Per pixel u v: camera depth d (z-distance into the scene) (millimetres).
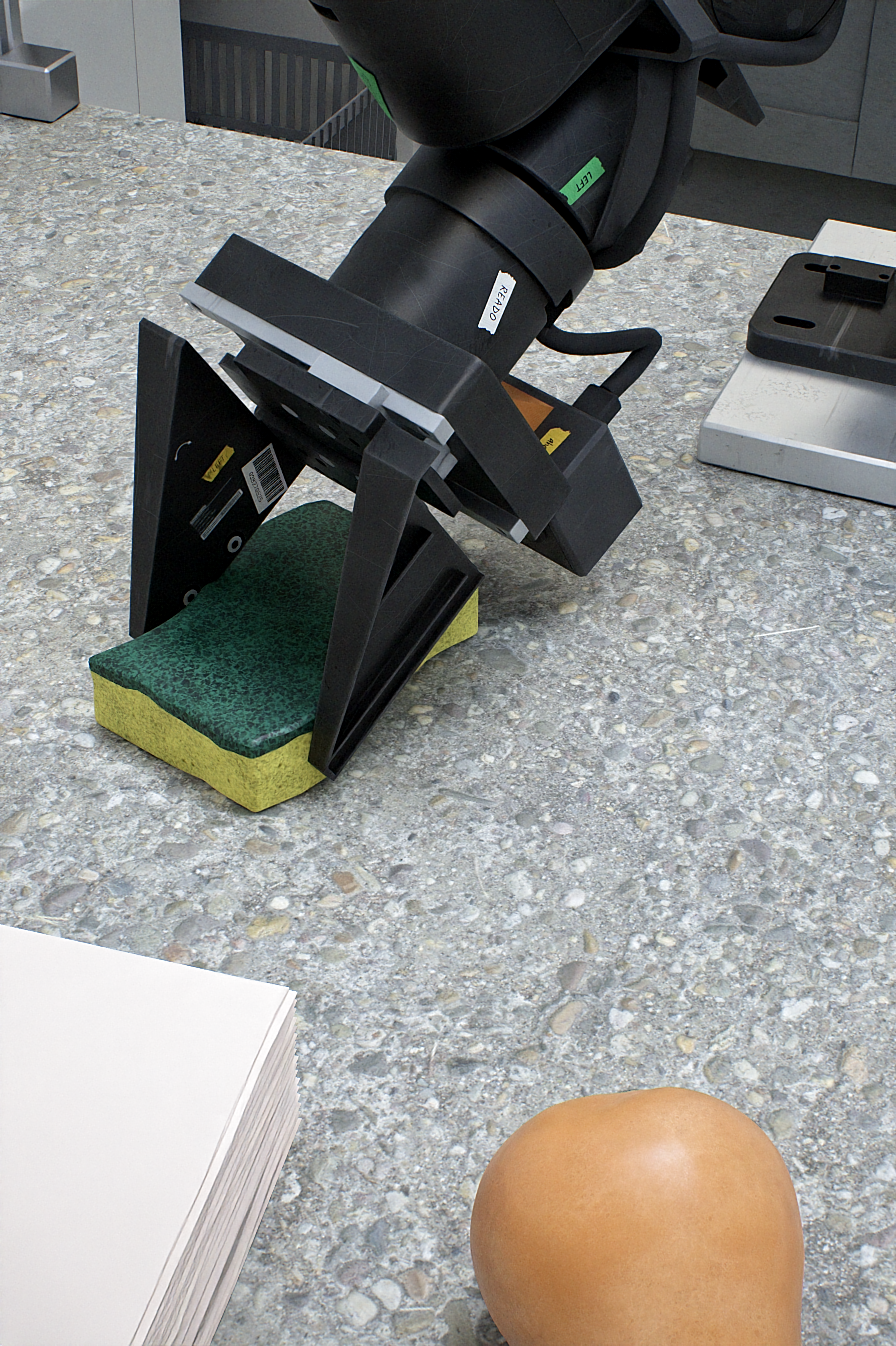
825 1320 440
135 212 878
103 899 540
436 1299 443
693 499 704
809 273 786
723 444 714
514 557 673
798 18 577
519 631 640
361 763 587
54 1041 437
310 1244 453
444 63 513
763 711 611
